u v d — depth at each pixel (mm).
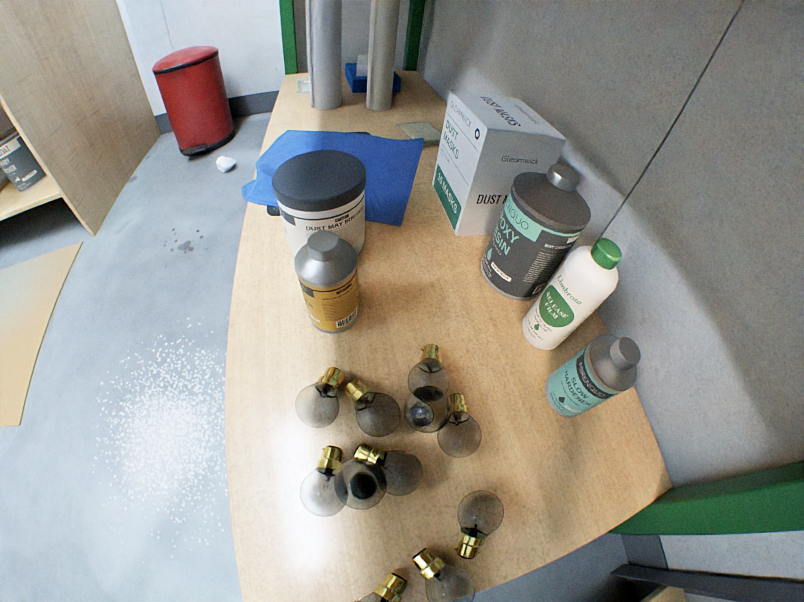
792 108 126
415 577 231
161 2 607
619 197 391
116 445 402
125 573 283
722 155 217
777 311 185
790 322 171
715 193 239
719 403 257
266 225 465
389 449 303
